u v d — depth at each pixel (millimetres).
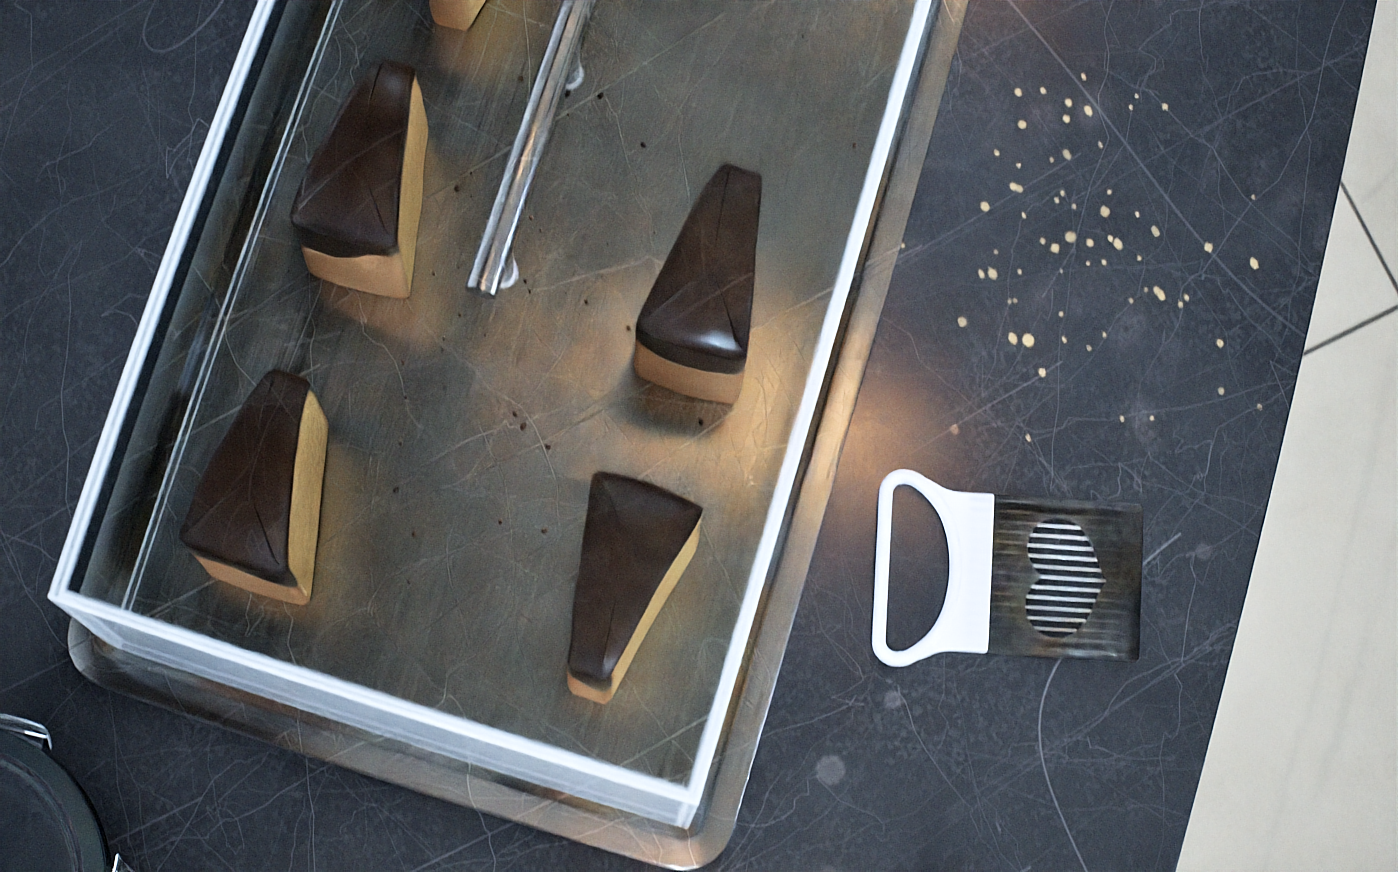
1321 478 1983
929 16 1064
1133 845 993
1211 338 1043
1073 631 1009
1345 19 1080
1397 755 1934
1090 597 1015
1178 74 1070
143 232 1033
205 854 975
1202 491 1028
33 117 1043
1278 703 1940
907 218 1033
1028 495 1024
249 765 984
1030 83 1066
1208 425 1034
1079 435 1031
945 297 1042
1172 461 1030
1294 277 1051
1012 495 1024
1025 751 1000
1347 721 1938
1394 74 2068
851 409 1012
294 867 976
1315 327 2012
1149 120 1064
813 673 1003
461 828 983
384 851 979
